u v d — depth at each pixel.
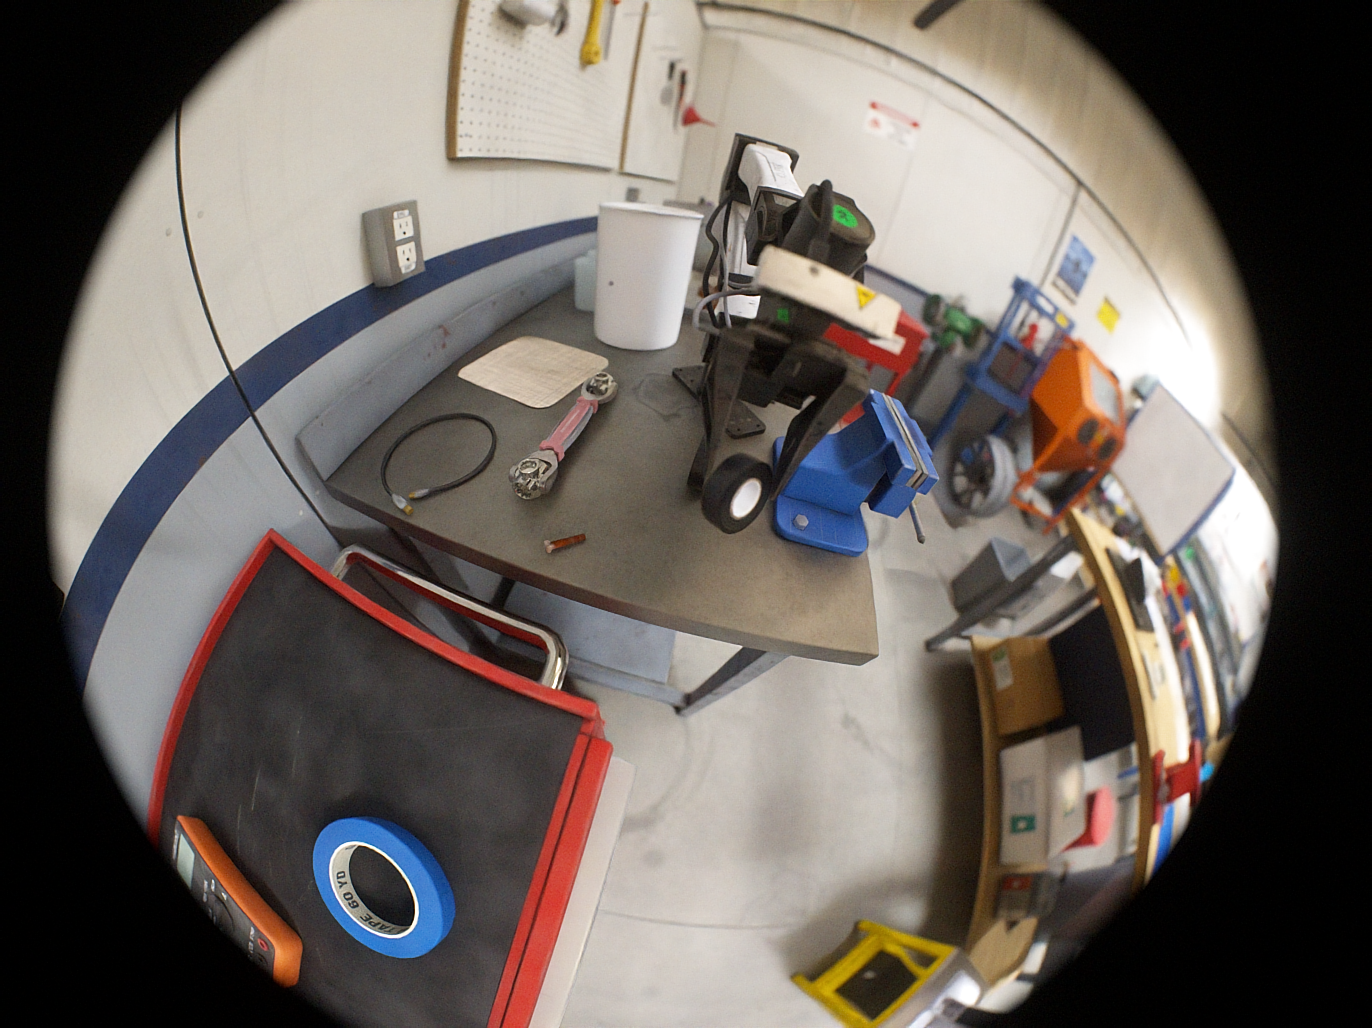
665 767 0.883
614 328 0.628
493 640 0.888
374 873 0.101
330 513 0.380
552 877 0.144
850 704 1.060
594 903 0.153
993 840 0.473
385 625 0.245
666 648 0.964
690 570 0.352
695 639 1.191
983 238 1.324
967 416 2.271
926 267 1.647
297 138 0.108
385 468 0.377
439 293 0.483
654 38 0.569
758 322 0.213
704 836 0.738
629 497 0.406
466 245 0.493
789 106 1.190
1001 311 1.598
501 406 0.489
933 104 0.836
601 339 0.666
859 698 1.076
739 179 0.381
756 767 0.901
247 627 0.185
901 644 1.240
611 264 0.539
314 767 0.139
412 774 0.171
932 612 1.362
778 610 0.333
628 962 0.412
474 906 0.112
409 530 0.347
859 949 0.345
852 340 1.623
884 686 1.110
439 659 0.239
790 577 0.362
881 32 0.584
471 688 0.230
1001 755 0.686
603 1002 0.283
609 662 0.913
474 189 0.435
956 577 1.453
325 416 0.319
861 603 0.348
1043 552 1.800
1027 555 1.205
